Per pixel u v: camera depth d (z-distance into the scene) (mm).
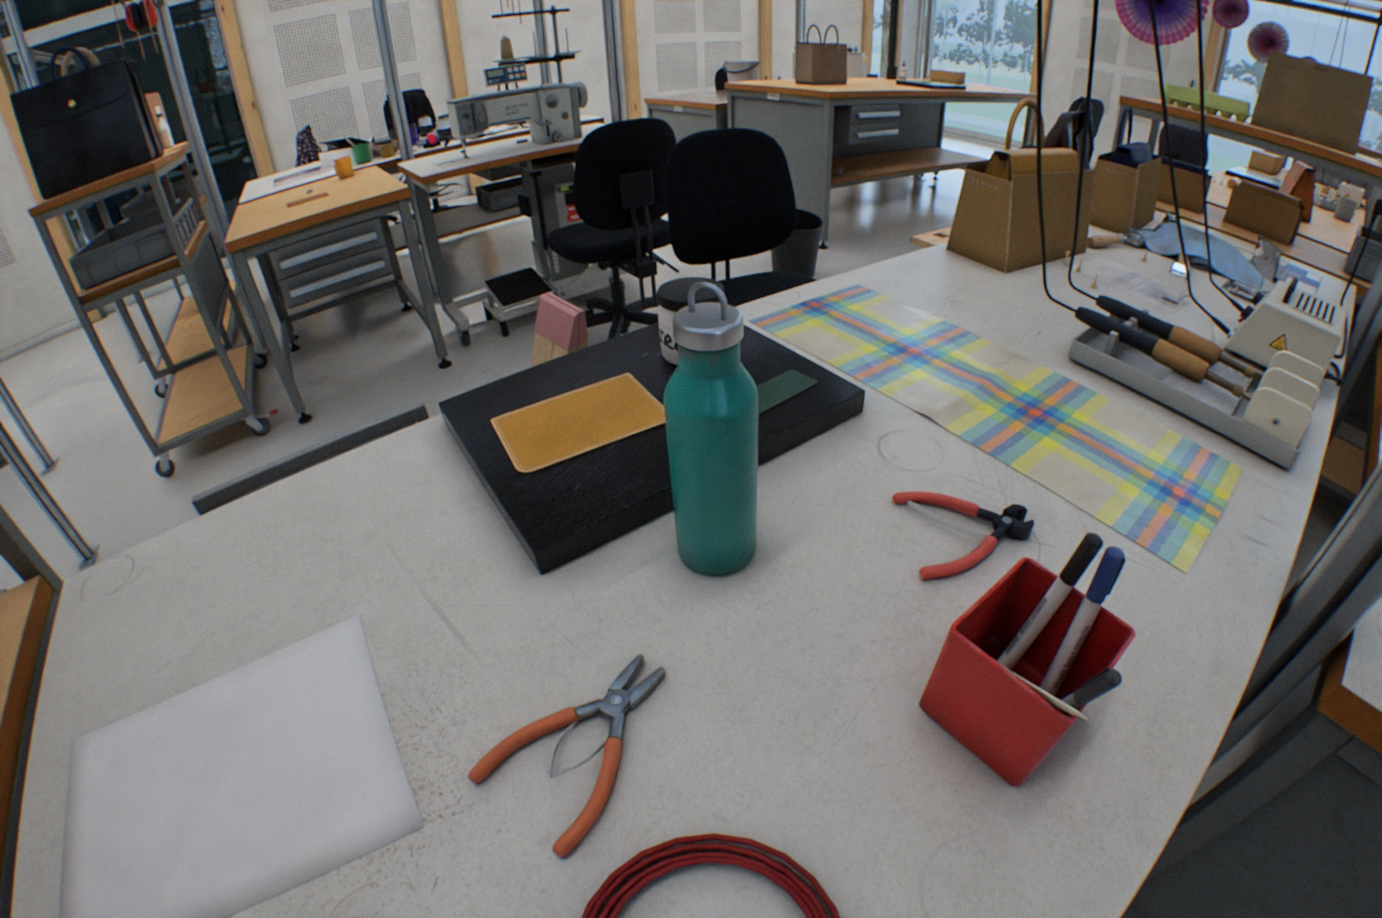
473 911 287
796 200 3428
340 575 501
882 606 472
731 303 1595
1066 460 611
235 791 327
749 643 449
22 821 269
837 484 594
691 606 479
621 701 399
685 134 3996
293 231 1757
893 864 311
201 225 1965
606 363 739
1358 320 963
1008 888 290
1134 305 965
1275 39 1998
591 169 1805
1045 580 375
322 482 610
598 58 5108
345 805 332
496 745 368
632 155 1830
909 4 6923
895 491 583
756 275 1737
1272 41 2012
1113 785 332
